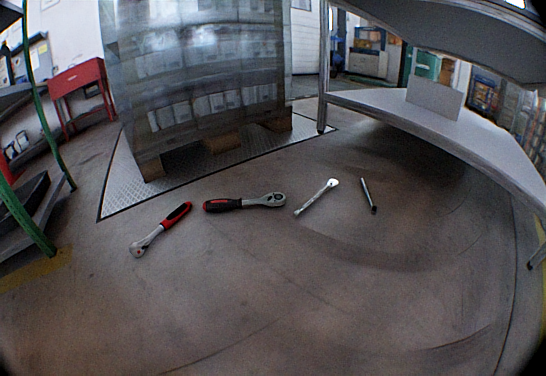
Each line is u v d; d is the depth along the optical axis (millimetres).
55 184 540
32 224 304
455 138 442
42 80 1045
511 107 1394
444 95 631
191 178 717
